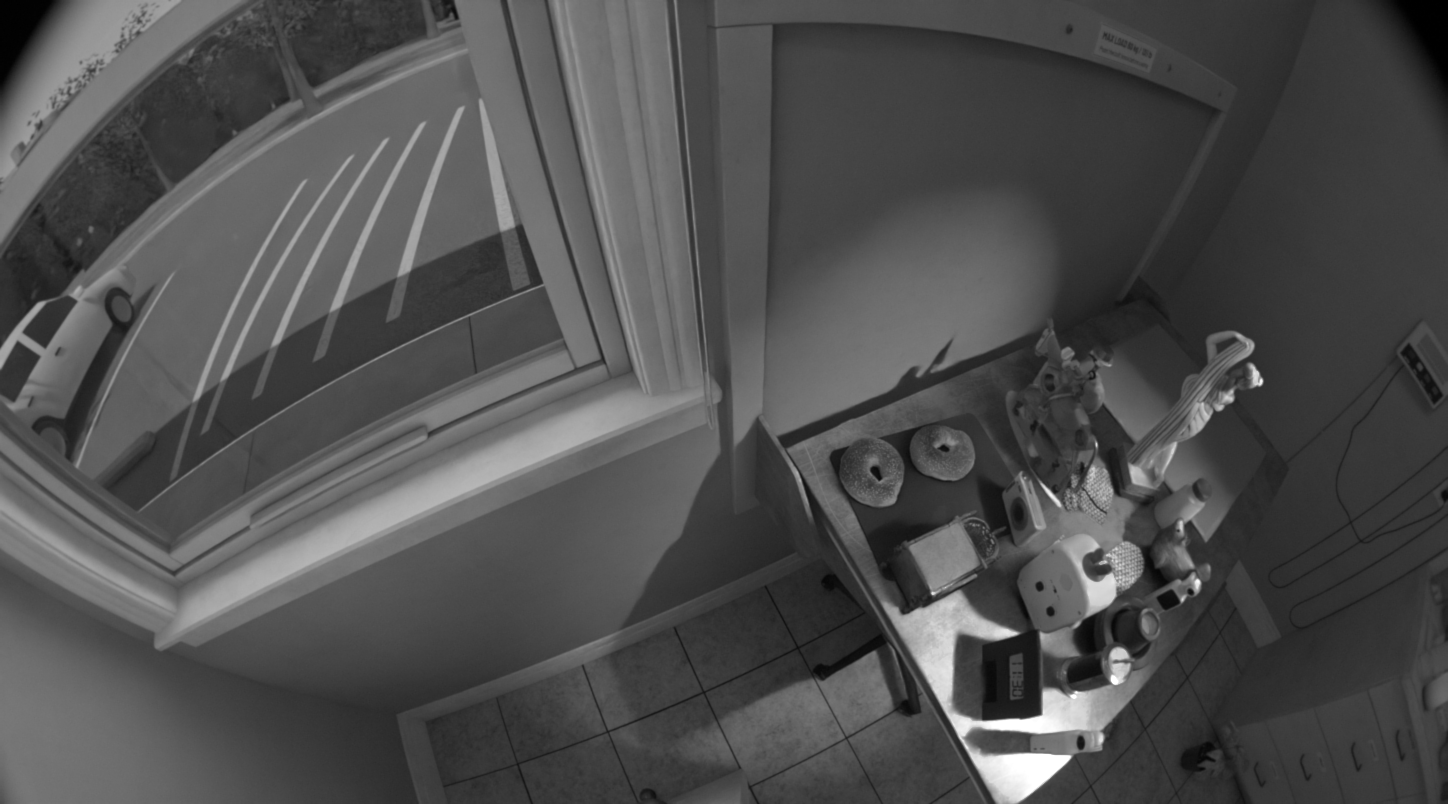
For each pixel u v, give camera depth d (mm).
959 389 769
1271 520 1092
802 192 449
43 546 195
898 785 1164
